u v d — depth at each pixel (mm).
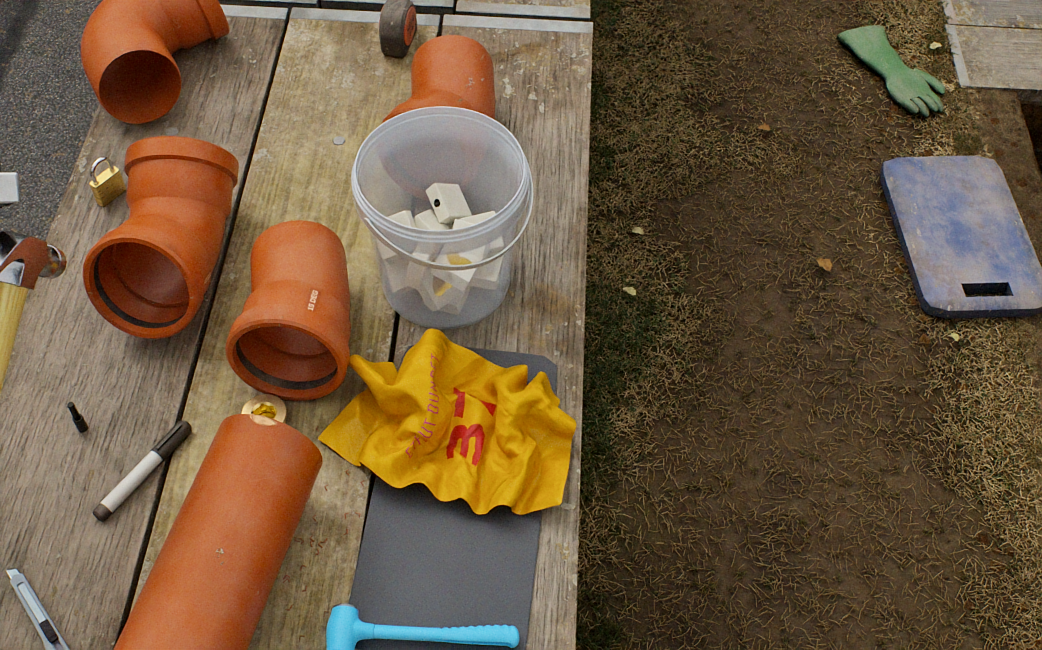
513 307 1396
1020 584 2041
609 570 2041
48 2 2921
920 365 2318
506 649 1141
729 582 2033
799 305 2402
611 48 2856
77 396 1307
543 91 1623
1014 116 2755
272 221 1469
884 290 2431
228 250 1439
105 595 1167
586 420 2223
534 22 1710
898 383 2291
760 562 2056
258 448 1120
